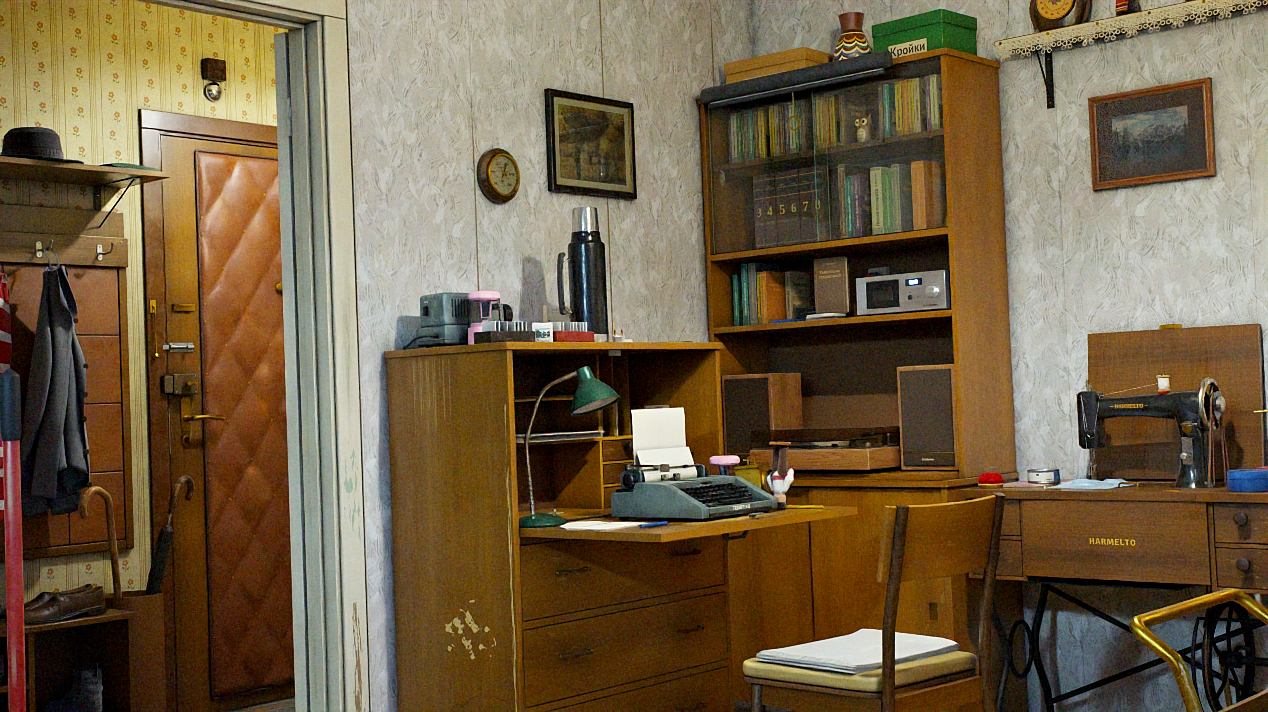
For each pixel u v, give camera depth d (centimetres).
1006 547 404.6
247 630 556.5
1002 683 414.9
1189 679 187.1
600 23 458.2
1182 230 418.9
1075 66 439.2
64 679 502.9
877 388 481.5
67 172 490.6
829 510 380.6
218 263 554.7
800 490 455.5
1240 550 364.6
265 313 568.0
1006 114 453.4
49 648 499.6
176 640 536.5
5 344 488.1
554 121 439.4
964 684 336.1
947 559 325.7
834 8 493.3
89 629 501.5
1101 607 434.6
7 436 212.6
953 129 432.8
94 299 517.8
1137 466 421.9
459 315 384.4
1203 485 390.7
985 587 340.0
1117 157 429.7
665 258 475.5
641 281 466.5
